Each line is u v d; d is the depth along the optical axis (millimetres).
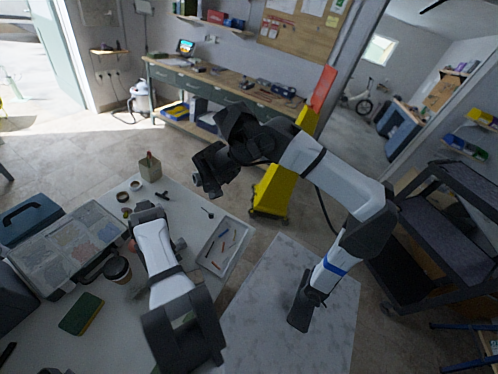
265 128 300
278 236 724
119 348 401
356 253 314
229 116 334
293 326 498
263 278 589
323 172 295
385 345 1124
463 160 1567
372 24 1377
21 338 362
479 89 1270
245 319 490
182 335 234
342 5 1387
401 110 3699
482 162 1370
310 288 467
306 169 305
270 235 1601
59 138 1818
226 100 1666
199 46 2167
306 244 1613
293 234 1662
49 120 1991
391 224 252
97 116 2271
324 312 546
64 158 1642
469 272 917
